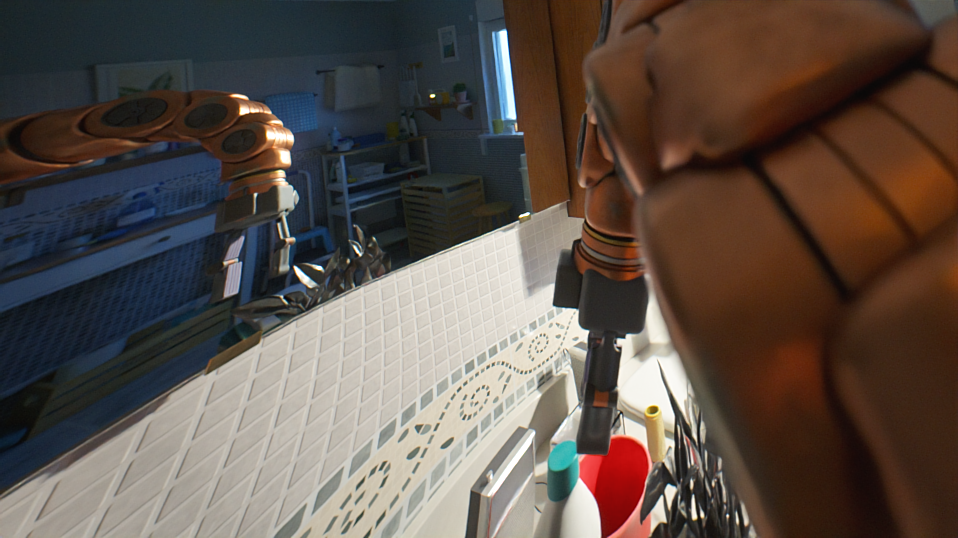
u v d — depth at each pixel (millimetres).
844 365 67
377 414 650
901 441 62
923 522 61
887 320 66
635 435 797
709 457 537
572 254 398
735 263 82
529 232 870
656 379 899
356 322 633
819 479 68
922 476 61
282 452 595
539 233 887
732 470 71
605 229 363
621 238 374
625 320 369
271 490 594
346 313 626
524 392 814
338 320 619
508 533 632
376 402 648
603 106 137
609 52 151
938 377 61
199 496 565
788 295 76
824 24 109
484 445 740
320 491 620
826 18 110
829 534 67
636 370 935
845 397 66
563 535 502
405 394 673
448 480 710
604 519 658
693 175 105
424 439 691
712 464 531
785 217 85
